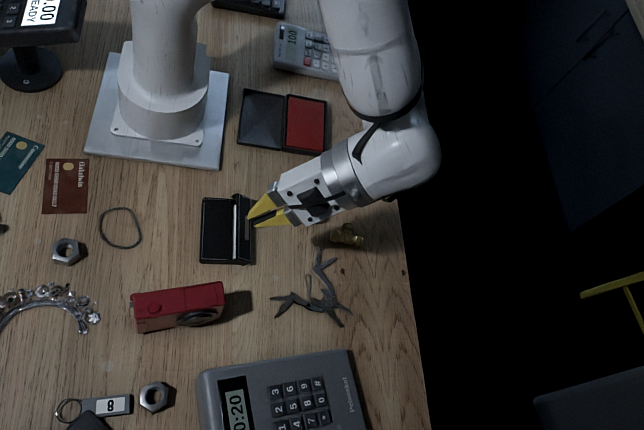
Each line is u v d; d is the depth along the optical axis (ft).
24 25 2.313
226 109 2.931
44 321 2.169
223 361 2.304
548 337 6.540
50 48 2.779
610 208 6.518
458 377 5.938
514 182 7.599
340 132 3.095
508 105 8.340
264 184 2.779
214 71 2.993
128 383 2.154
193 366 2.258
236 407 2.028
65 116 2.623
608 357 6.666
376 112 1.701
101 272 2.326
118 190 2.526
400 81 1.646
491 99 8.287
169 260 2.441
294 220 2.114
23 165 2.442
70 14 2.346
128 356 2.201
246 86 3.047
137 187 2.561
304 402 2.178
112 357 2.182
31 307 2.179
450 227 6.884
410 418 2.431
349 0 1.498
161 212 2.538
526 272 6.908
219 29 3.189
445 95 8.020
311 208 1.994
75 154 2.546
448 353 6.039
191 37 2.274
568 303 6.875
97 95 2.732
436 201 7.016
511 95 8.474
